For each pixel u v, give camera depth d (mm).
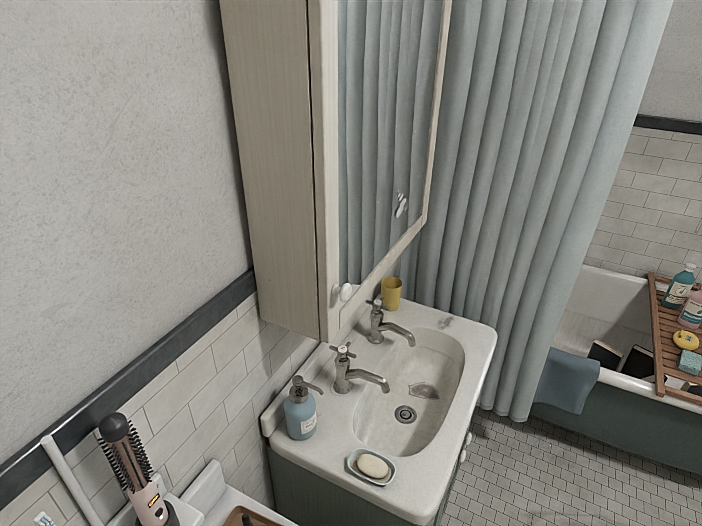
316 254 755
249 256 850
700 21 1597
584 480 1862
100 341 597
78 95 486
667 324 1776
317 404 1139
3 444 513
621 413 1669
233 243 796
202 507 871
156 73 566
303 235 742
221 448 924
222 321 812
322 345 1218
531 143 1219
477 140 1289
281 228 758
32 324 507
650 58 1021
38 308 509
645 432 1668
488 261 1457
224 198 743
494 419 2112
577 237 1287
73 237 524
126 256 598
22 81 435
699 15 1591
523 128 1214
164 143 605
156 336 687
